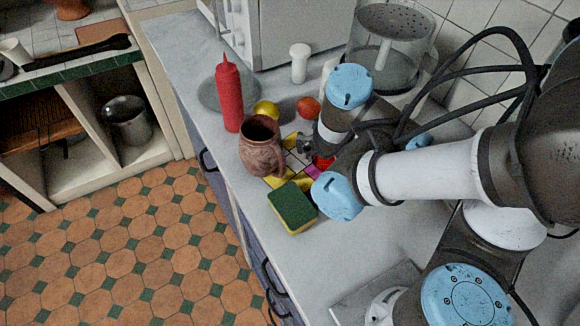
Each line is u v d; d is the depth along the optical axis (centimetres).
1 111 141.1
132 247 145.8
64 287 133.3
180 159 179.9
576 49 22.4
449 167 23.0
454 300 30.3
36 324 123.8
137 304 130.2
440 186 24.0
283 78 86.8
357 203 32.2
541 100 20.2
